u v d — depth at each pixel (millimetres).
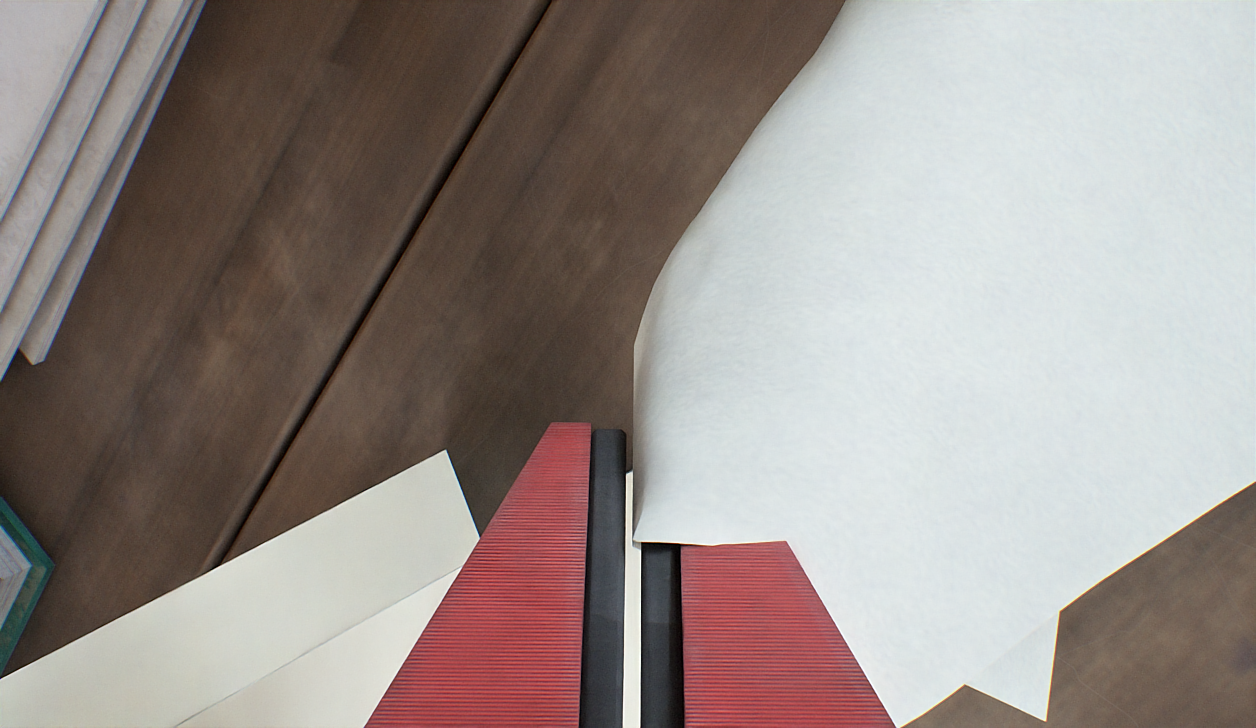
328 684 421
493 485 494
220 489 551
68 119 511
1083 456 153
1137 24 171
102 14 493
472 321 482
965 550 146
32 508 601
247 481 544
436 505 496
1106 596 410
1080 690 419
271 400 529
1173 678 407
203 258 528
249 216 514
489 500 497
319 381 519
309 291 510
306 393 522
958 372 152
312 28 483
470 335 484
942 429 150
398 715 126
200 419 547
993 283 157
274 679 411
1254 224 168
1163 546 399
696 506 142
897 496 146
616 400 465
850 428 147
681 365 152
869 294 154
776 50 415
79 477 584
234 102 505
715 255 159
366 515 485
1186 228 166
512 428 485
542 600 136
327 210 498
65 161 518
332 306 507
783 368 149
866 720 126
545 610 136
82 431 577
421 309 490
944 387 151
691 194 437
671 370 153
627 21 433
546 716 126
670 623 136
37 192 526
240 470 544
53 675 438
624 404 464
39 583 606
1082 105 167
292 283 512
